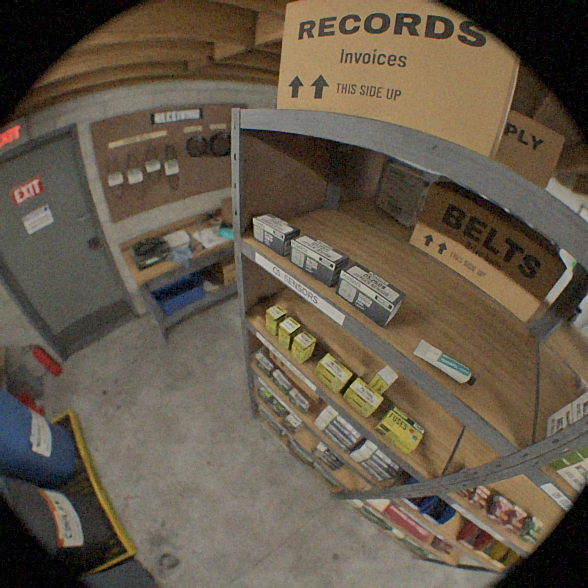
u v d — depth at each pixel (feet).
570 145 1.945
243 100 5.499
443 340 1.432
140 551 2.827
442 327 1.522
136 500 3.735
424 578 2.652
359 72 0.779
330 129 0.955
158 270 5.380
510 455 0.885
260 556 3.331
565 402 1.016
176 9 1.043
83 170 3.743
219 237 6.659
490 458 1.699
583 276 0.980
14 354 4.114
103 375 5.925
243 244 2.099
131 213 5.466
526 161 1.095
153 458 4.611
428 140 0.677
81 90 2.350
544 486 0.672
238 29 1.700
